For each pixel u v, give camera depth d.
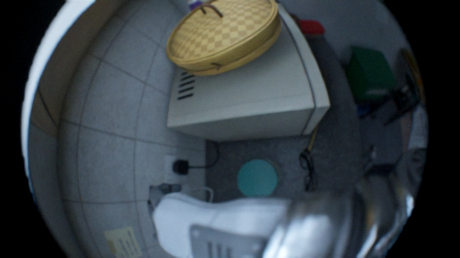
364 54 0.382
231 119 0.244
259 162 0.290
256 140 0.471
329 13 0.325
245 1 0.151
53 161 0.058
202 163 0.528
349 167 0.305
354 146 0.310
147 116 0.320
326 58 0.401
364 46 0.393
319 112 0.198
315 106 0.185
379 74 0.326
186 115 0.277
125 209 0.211
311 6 0.335
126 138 0.257
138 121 0.293
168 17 0.374
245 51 0.151
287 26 0.225
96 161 0.177
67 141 0.115
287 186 0.392
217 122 0.262
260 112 0.215
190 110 0.276
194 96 0.280
